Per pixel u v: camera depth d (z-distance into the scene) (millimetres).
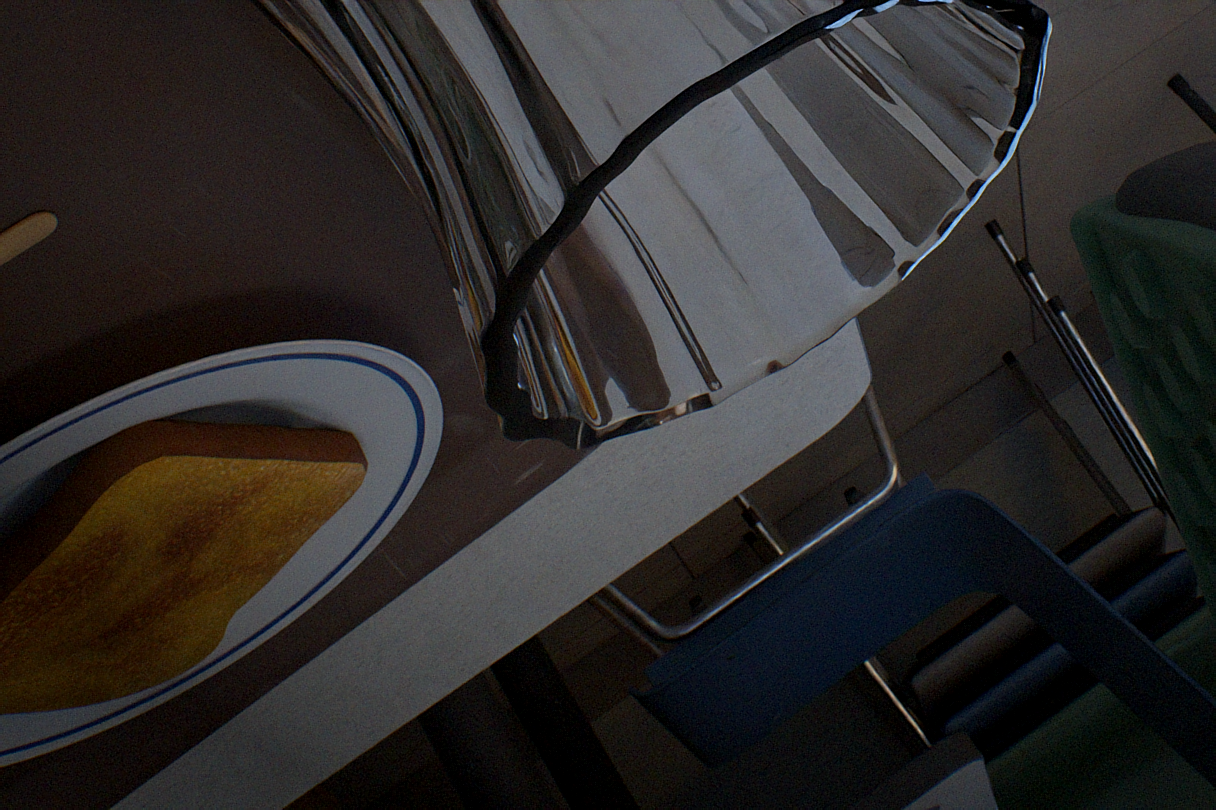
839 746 3125
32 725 613
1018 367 3309
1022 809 2862
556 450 695
